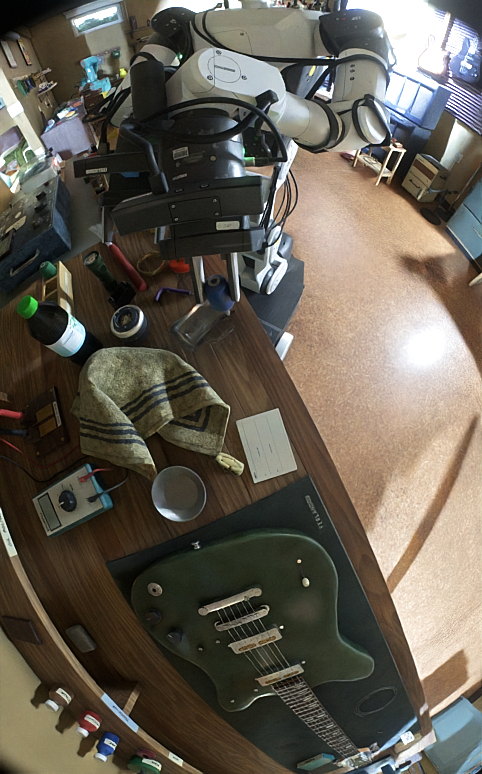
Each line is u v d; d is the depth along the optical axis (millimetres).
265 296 1286
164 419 396
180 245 238
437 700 818
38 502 361
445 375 1382
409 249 1589
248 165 202
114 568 368
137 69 88
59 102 1538
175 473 401
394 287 1505
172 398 424
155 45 166
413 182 1628
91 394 369
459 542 1166
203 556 336
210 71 98
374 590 364
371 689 298
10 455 412
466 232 1429
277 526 386
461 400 1349
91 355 397
